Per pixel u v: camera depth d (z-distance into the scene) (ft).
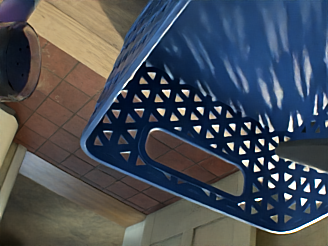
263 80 1.163
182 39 1.095
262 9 0.977
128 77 0.733
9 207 9.608
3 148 6.095
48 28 1.153
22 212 9.674
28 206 9.297
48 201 8.847
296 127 1.288
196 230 6.876
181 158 6.729
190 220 7.099
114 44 1.170
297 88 1.164
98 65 1.245
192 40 1.092
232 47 1.089
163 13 0.695
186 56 1.140
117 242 10.028
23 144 7.173
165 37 1.098
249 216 1.103
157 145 6.549
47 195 8.616
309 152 0.240
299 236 5.752
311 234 5.584
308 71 1.106
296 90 1.171
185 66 1.170
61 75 5.622
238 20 1.017
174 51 1.132
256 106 1.251
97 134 0.982
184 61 1.156
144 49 0.676
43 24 1.142
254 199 1.144
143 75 1.151
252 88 1.195
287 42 1.043
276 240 6.083
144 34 0.772
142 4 1.047
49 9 1.096
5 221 10.471
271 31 1.025
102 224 9.292
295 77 1.132
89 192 8.122
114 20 1.101
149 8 0.946
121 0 1.045
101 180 7.691
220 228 6.382
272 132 1.314
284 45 1.052
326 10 0.939
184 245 6.847
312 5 0.937
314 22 0.975
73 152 7.106
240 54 1.103
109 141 1.001
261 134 1.283
